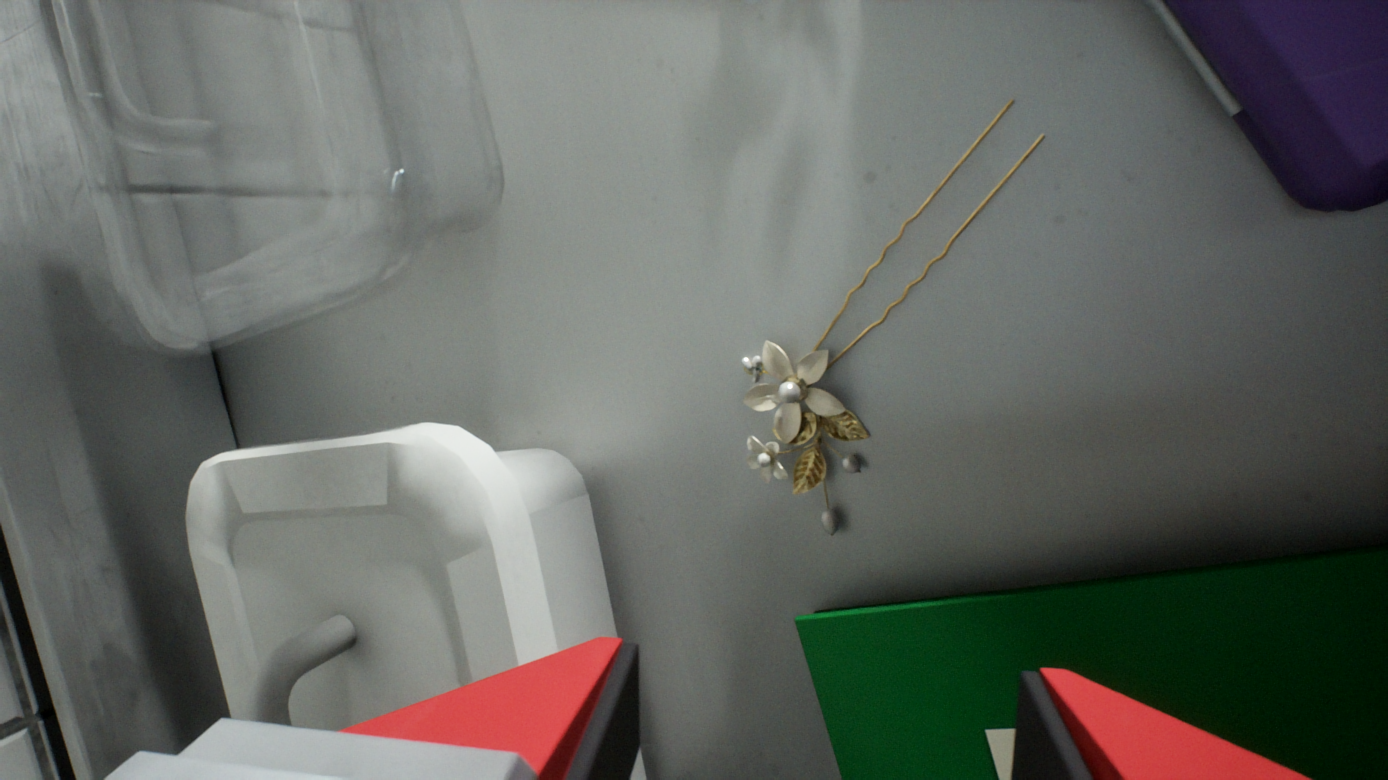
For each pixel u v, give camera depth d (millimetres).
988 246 204
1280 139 150
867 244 218
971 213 205
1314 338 176
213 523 253
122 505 312
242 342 346
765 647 252
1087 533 204
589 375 266
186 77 336
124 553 310
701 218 239
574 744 79
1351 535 178
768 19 221
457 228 282
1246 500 187
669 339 250
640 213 248
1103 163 189
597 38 245
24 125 305
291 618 244
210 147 336
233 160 330
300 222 318
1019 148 197
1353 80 140
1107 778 71
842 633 223
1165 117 182
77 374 307
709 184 236
